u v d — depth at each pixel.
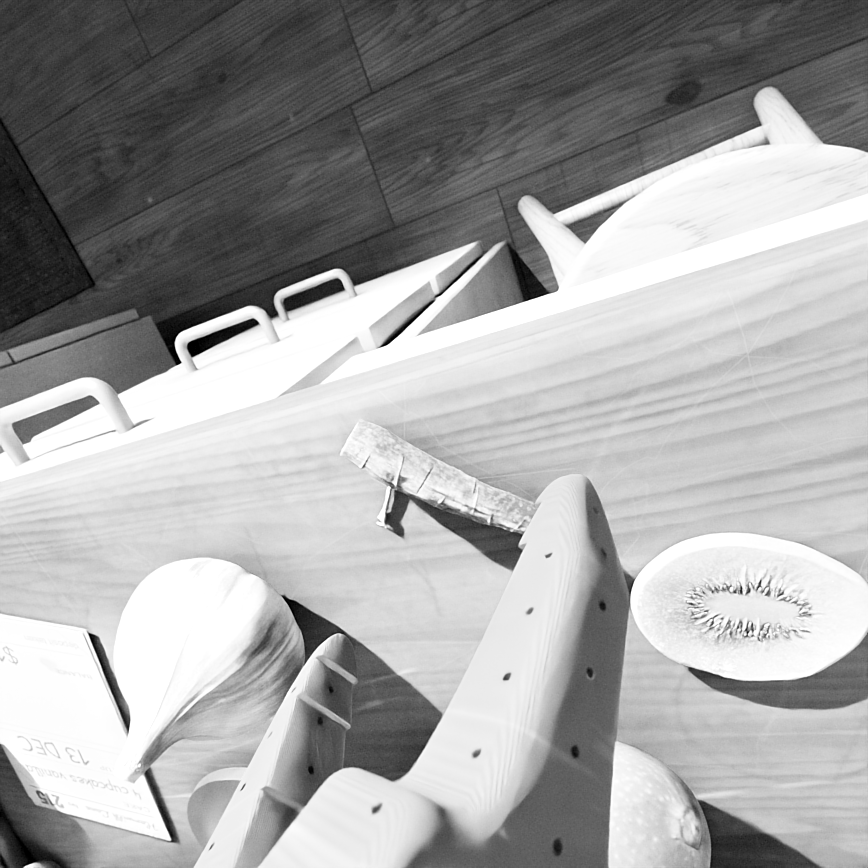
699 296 0.125
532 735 0.066
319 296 0.968
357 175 0.868
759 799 0.180
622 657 0.080
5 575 0.237
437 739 0.073
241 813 0.100
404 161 0.841
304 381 0.291
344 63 0.808
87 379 0.328
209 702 0.166
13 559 0.231
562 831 0.063
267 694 0.173
